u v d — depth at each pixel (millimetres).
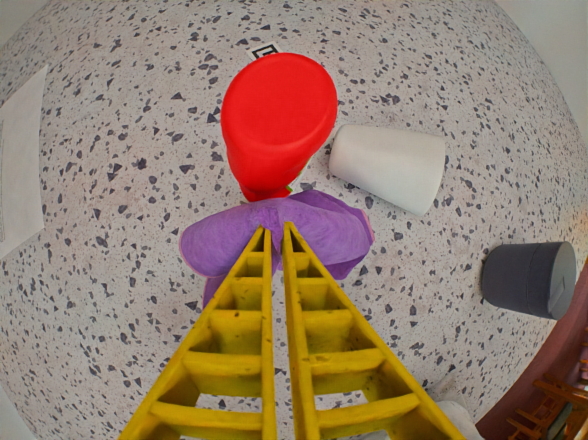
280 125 105
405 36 299
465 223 277
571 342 1214
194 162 251
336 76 277
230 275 76
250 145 102
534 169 307
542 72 359
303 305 80
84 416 199
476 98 302
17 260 211
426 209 208
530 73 344
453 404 230
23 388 182
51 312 213
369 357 51
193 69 261
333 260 200
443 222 273
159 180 246
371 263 259
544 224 299
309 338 67
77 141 238
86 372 211
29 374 190
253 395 58
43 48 239
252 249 91
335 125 270
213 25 270
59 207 228
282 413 234
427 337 258
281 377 239
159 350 228
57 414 189
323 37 283
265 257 86
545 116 332
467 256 273
